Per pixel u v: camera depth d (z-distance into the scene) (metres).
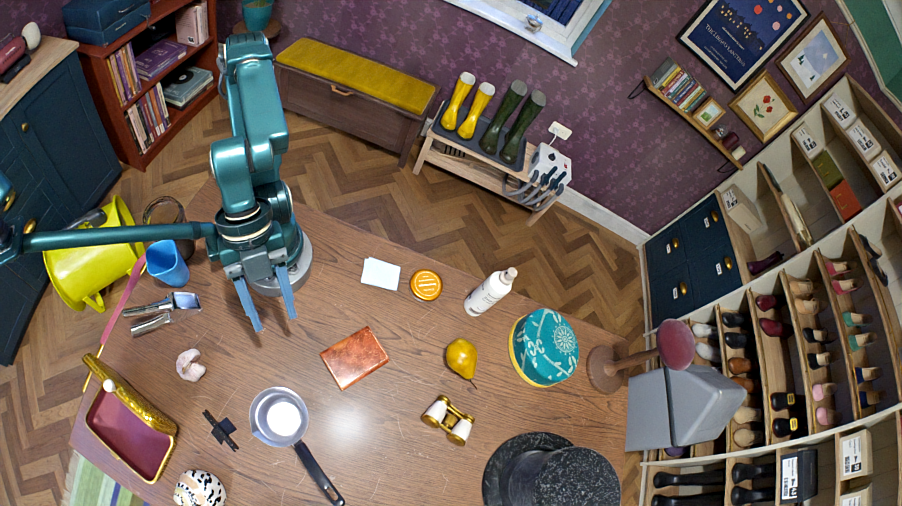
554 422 0.709
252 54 0.326
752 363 1.421
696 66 1.413
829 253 1.104
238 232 0.322
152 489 0.359
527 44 1.630
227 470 0.440
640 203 2.328
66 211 0.944
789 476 0.845
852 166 1.100
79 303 0.888
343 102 1.768
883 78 0.767
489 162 1.907
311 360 0.591
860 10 0.607
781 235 1.604
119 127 1.122
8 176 0.525
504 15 1.598
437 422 0.589
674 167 1.990
